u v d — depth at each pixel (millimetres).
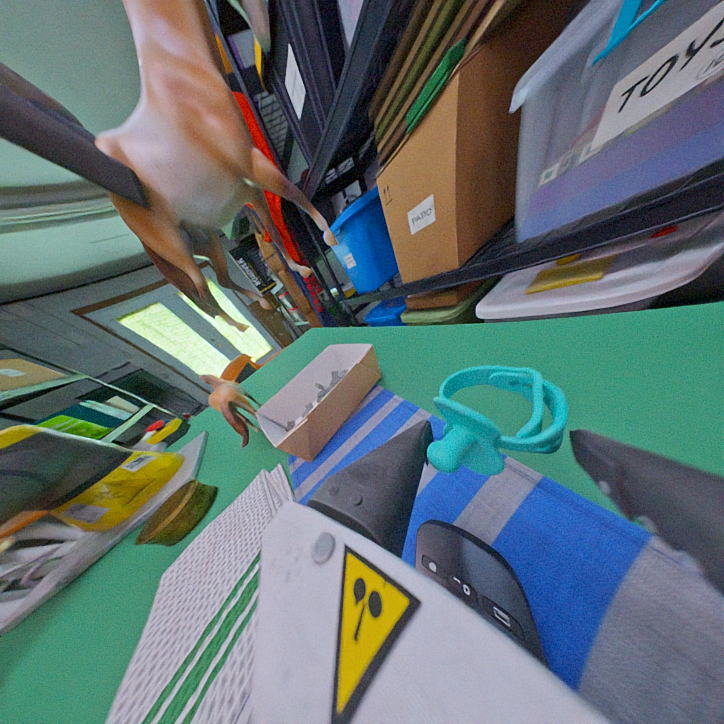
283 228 1235
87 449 362
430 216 722
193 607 192
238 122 136
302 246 1468
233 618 168
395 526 60
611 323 204
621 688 98
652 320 192
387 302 1593
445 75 551
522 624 98
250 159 144
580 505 126
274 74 924
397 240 868
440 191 664
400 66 667
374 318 1430
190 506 279
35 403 2676
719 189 451
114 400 2468
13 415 2360
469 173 655
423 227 760
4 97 127
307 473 242
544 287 725
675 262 573
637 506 63
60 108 190
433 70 611
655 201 475
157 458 414
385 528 57
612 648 102
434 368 271
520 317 722
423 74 636
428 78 622
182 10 131
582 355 191
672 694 96
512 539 125
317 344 666
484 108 617
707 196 457
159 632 193
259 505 234
